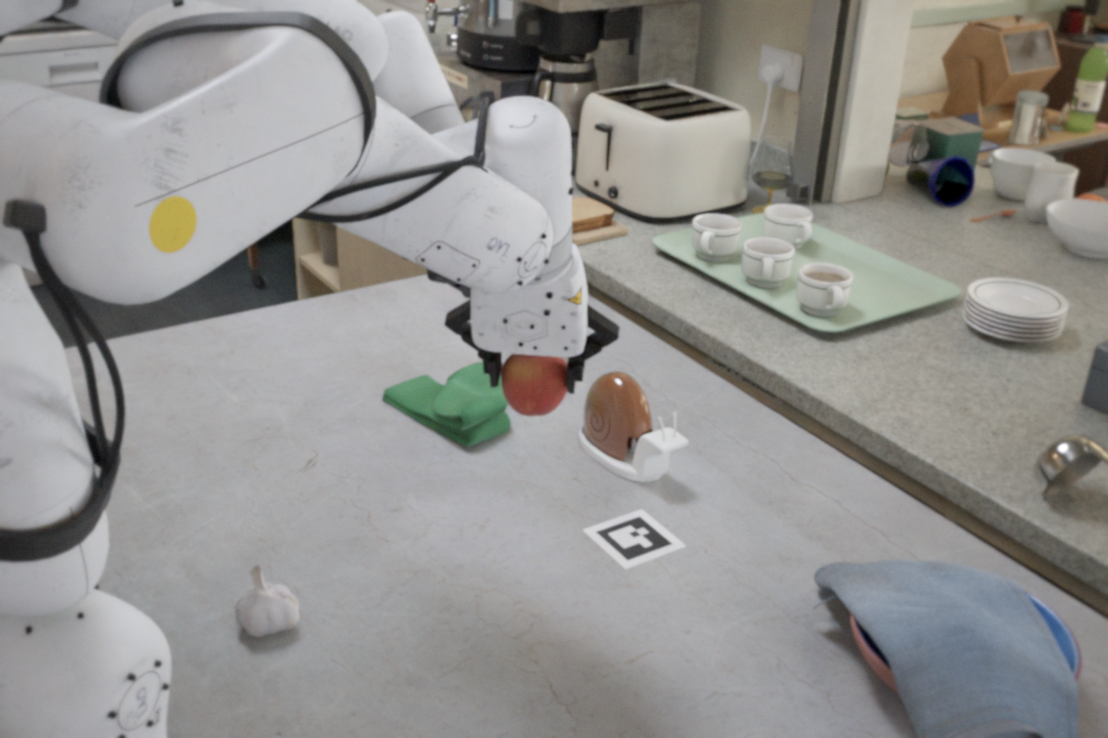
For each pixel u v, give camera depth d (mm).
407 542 1299
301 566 1254
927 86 4053
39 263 500
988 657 1007
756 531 1340
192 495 1368
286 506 1354
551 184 882
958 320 1845
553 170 874
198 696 1076
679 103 2253
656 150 2128
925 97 3975
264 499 1365
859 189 2349
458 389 1555
